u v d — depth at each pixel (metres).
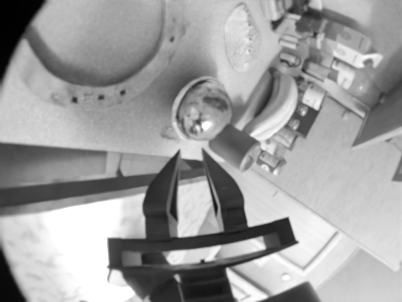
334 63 0.301
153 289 0.177
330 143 0.653
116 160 0.663
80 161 0.383
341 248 1.438
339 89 0.539
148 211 0.083
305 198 0.691
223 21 0.130
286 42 0.237
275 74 0.297
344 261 1.398
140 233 0.204
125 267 0.058
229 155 0.253
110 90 0.075
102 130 0.096
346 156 0.621
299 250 1.711
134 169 1.037
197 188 0.307
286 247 0.090
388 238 0.491
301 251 1.700
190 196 0.299
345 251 1.412
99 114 0.086
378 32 0.158
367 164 0.577
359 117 0.592
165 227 0.085
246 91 0.278
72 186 0.091
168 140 0.188
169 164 0.121
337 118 0.638
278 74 0.285
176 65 0.130
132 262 0.075
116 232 0.150
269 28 0.199
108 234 0.136
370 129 0.404
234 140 0.249
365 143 0.419
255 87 0.296
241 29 0.142
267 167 0.561
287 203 1.805
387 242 0.490
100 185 0.130
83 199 0.094
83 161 0.400
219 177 0.118
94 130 0.088
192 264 0.087
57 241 0.052
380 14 0.105
